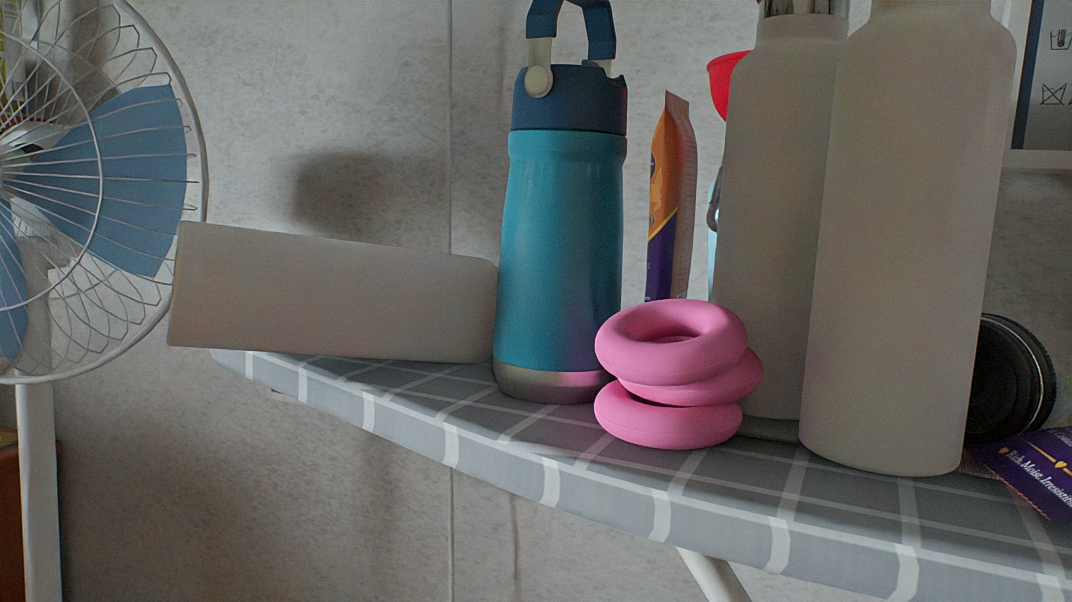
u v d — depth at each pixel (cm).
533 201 41.6
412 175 85.1
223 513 102.9
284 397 60.4
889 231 32.6
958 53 30.9
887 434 33.6
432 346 47.8
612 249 42.6
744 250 41.4
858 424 34.1
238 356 55.1
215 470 102.6
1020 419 35.8
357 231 88.9
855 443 34.3
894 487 33.2
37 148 83.7
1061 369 62.3
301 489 96.8
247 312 42.2
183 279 40.6
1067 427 34.4
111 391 109.3
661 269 57.9
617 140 41.9
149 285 103.8
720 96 52.5
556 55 76.8
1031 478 32.3
